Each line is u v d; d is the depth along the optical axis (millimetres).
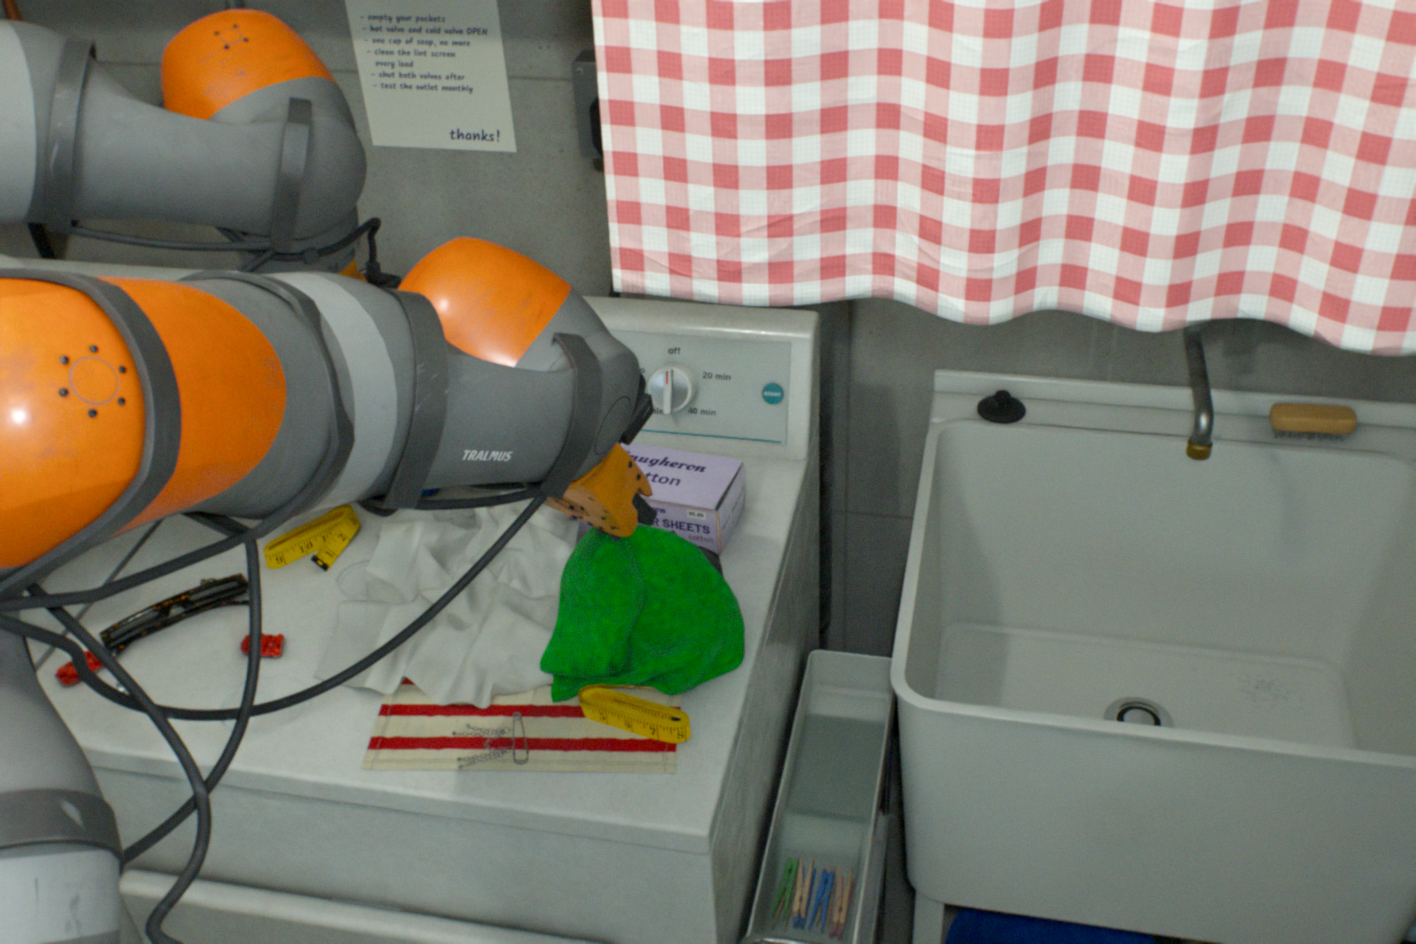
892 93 601
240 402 645
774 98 596
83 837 565
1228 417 1713
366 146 1783
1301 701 1751
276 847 1308
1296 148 580
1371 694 1659
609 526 1140
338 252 1128
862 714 1691
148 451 581
